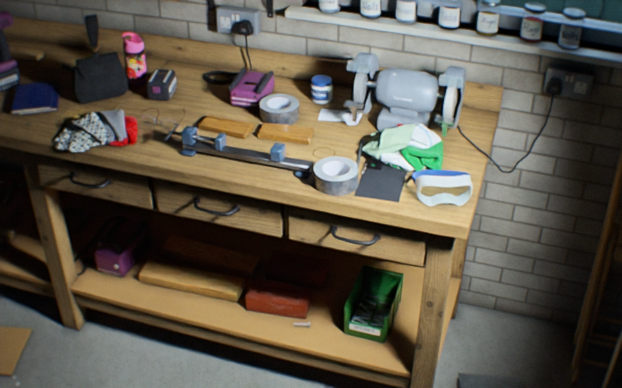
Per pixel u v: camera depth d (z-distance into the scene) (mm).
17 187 3365
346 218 2226
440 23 2472
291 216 2285
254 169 2282
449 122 2317
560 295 2955
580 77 2405
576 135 2568
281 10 2648
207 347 2914
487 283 3032
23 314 3030
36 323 2992
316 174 2176
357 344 2645
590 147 2576
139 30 2870
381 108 2584
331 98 2613
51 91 2623
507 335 2980
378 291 2834
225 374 2808
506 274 2979
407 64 2618
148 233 3017
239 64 2782
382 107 2589
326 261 2898
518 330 3002
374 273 2794
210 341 2940
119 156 2331
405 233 2192
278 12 2656
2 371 2769
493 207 2829
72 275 2849
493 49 2492
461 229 2081
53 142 2393
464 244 2829
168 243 3010
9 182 3316
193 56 2822
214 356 2878
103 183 2419
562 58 2385
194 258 2955
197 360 2860
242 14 2652
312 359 2661
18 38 3029
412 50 2583
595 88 2455
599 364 2696
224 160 2319
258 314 2757
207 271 2939
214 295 2815
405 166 2267
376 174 2267
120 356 2866
